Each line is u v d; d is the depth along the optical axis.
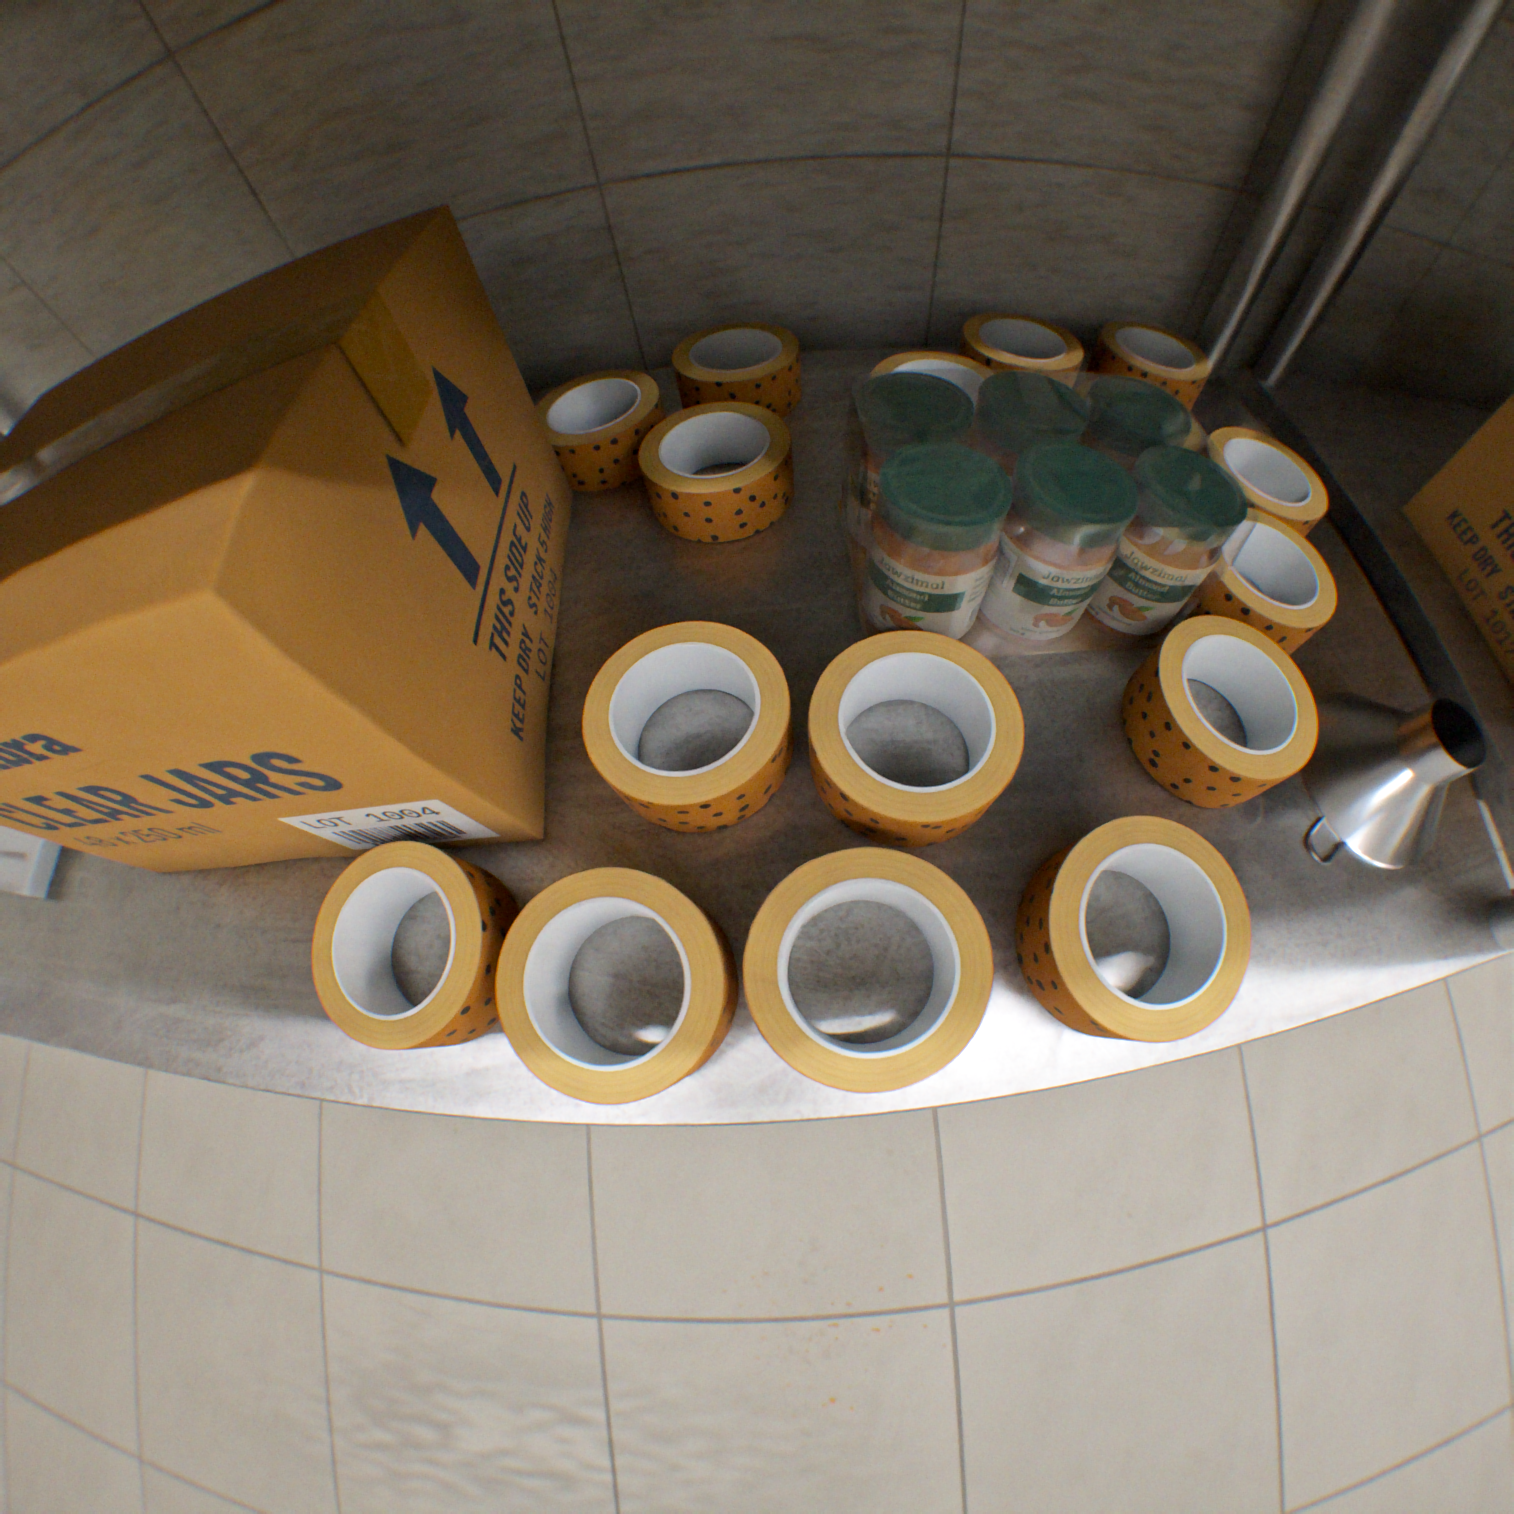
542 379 0.543
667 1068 0.236
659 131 0.338
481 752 0.272
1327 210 0.348
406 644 0.215
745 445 0.431
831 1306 0.383
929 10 0.260
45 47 0.157
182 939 0.319
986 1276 0.383
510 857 0.331
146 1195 0.415
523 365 0.524
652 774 0.291
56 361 0.361
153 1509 0.262
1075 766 0.330
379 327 0.187
